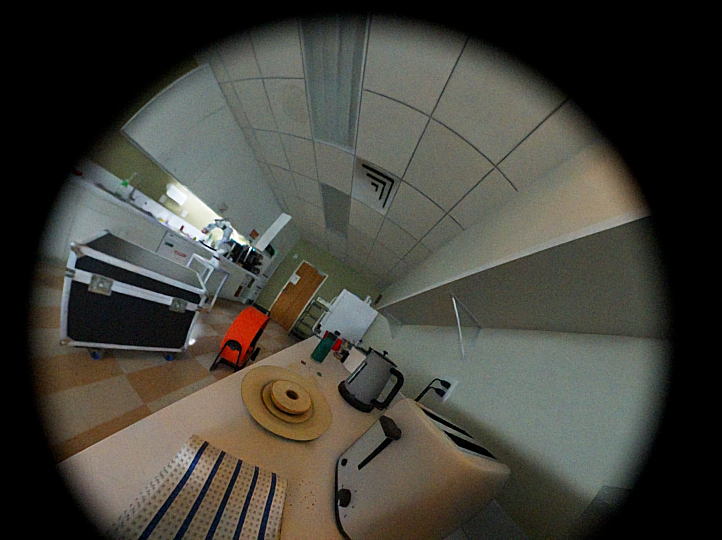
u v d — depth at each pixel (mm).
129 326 355
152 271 398
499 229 550
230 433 137
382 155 785
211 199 1205
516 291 221
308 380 397
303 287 3880
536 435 135
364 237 2254
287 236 3173
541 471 88
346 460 176
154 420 71
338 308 2319
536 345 225
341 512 104
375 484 110
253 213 2072
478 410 298
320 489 138
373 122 517
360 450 173
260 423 170
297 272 3831
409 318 970
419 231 1451
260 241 2751
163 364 625
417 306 711
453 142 425
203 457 80
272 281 3786
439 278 1069
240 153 989
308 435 210
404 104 320
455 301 441
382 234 1922
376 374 473
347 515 97
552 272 123
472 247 784
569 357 135
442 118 314
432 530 73
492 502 114
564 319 147
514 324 297
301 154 1046
